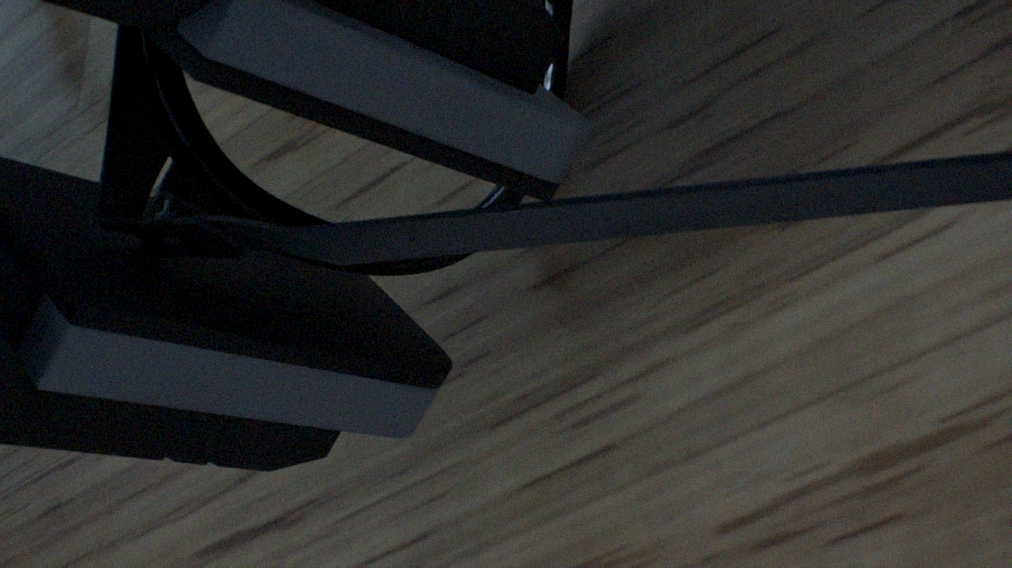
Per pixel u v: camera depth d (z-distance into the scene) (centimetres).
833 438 10.9
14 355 9.4
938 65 11.7
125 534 16.3
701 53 13.5
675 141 13.2
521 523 12.6
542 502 12.5
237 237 10.2
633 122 13.7
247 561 14.7
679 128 13.3
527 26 11.2
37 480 18.0
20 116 22.7
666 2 14.1
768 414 11.4
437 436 13.7
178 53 9.3
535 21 11.2
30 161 21.8
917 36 11.9
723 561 11.1
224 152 11.4
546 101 11.7
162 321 10.1
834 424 10.9
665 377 12.2
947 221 11.0
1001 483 9.9
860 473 10.6
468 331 14.0
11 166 11.1
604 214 8.4
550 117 11.3
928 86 11.7
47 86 22.5
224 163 11.3
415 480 13.6
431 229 9.0
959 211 11.0
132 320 9.9
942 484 10.2
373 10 10.2
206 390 10.7
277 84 9.6
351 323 12.1
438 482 13.4
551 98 12.1
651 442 12.0
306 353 11.1
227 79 9.3
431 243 9.2
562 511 12.3
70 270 10.0
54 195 11.1
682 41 13.7
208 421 11.5
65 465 17.7
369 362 11.6
